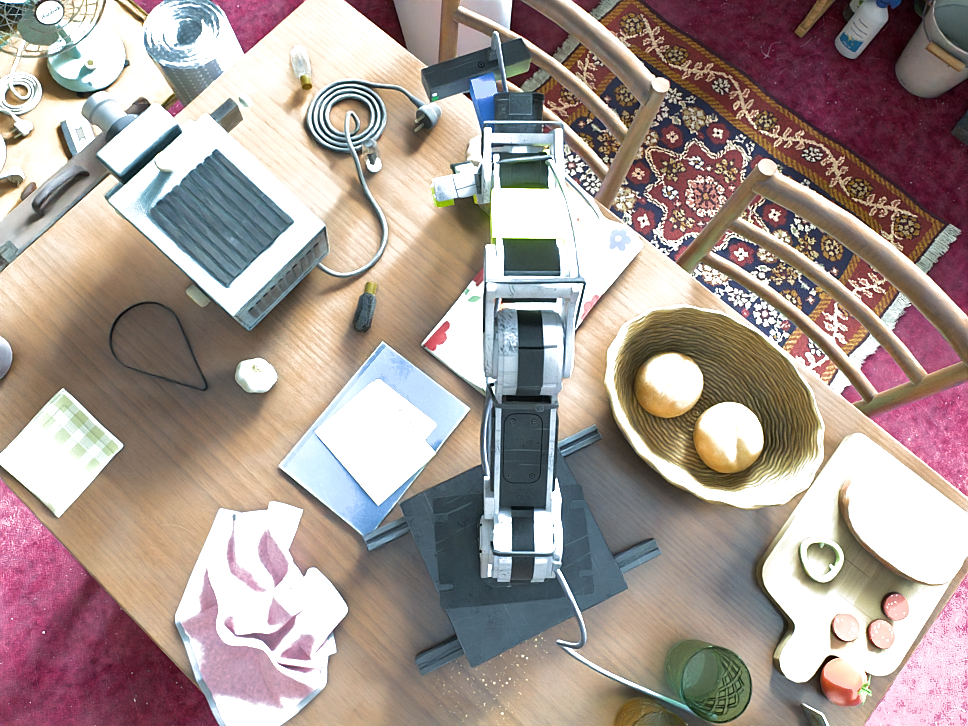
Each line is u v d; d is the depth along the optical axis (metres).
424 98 1.000
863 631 0.816
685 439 0.880
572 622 0.833
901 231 1.777
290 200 0.802
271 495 0.864
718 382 0.898
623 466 0.878
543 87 1.861
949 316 0.811
